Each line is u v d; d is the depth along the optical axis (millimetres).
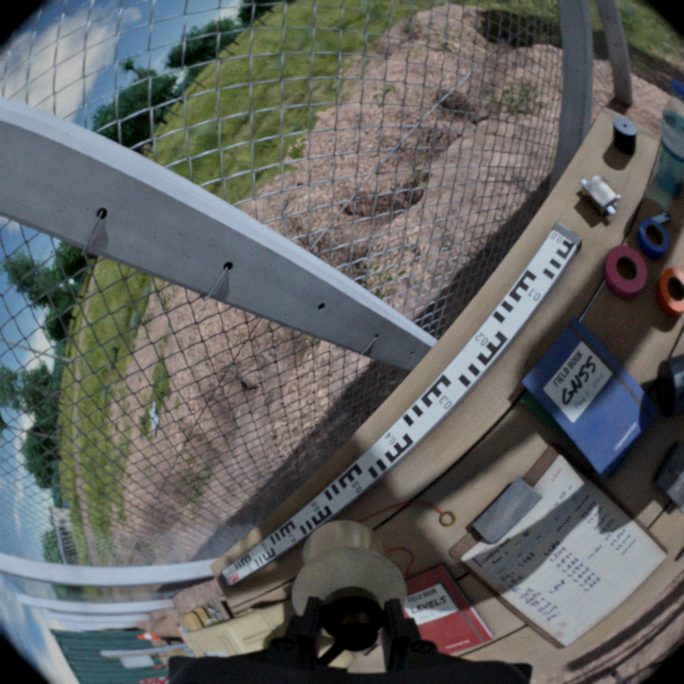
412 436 437
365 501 478
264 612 384
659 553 151
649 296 273
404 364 866
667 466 195
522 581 283
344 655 365
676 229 235
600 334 321
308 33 3787
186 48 16369
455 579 350
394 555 419
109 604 1518
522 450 358
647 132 252
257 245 399
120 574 1004
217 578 659
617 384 274
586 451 281
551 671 426
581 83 500
